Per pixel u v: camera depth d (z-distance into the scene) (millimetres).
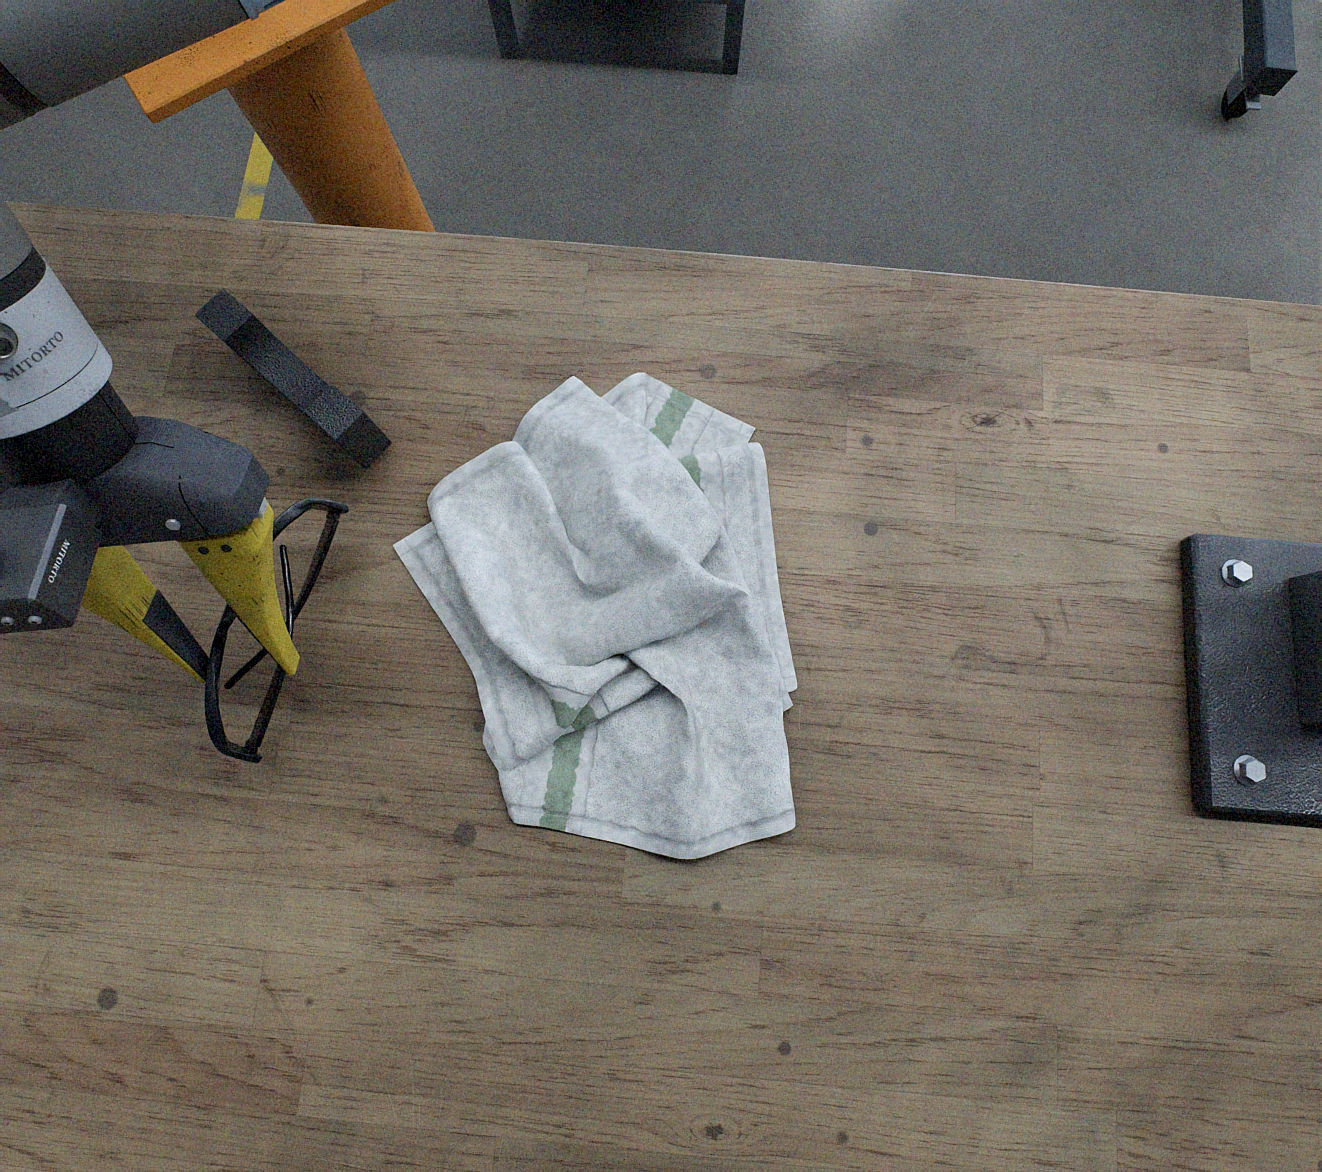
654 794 465
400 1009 454
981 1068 448
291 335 544
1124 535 515
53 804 478
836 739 487
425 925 464
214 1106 443
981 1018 453
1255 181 1605
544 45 1673
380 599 505
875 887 468
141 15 290
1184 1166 437
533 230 1577
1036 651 498
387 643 499
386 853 472
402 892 468
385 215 822
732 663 482
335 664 496
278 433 529
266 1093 444
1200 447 528
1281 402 535
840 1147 439
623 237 1574
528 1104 444
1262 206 1593
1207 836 475
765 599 503
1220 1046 450
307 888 468
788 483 522
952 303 550
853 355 541
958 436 529
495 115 1635
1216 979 457
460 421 531
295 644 499
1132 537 514
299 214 1585
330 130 700
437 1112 443
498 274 554
